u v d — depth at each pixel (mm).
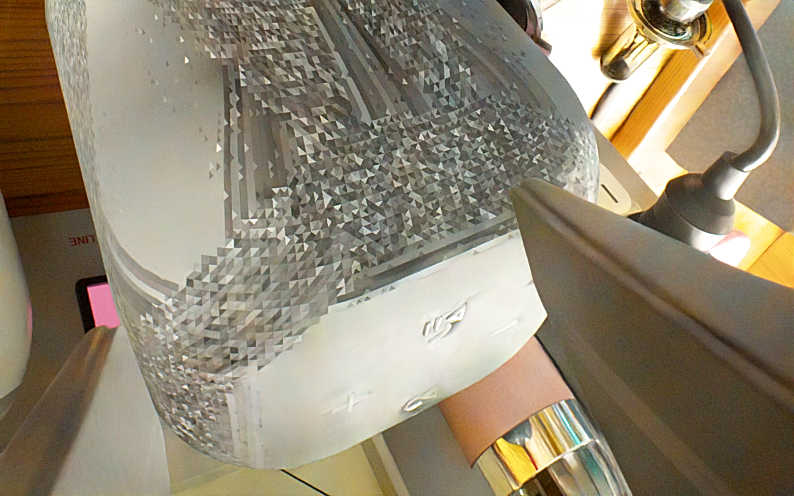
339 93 119
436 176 116
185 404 121
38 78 212
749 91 397
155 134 118
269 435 124
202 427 125
